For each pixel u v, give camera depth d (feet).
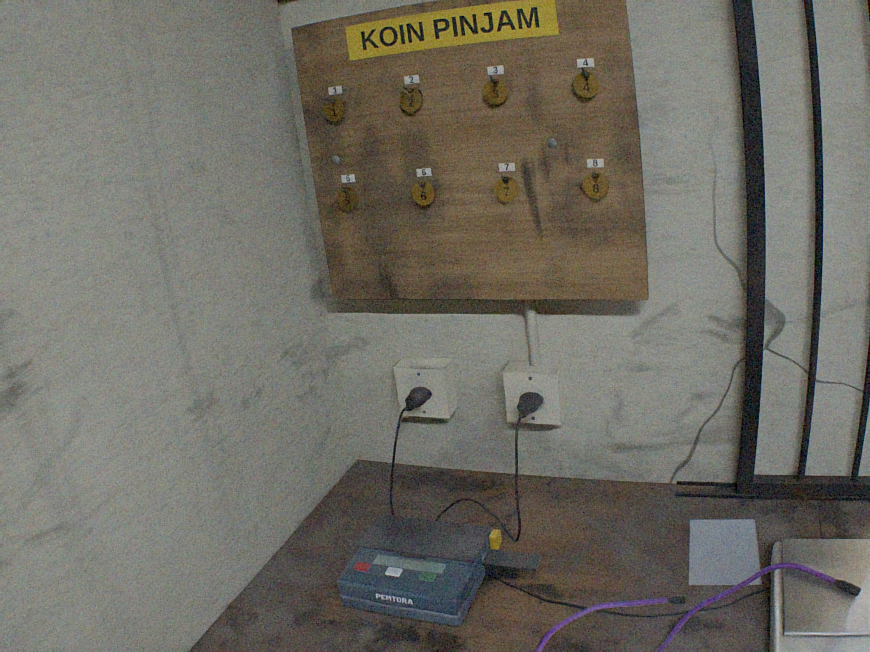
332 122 3.376
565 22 2.817
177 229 2.863
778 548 2.738
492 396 3.822
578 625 2.760
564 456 3.793
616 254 3.110
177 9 2.749
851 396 3.083
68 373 2.333
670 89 2.933
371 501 3.856
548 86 2.949
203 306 3.034
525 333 3.621
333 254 3.639
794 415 3.232
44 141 2.182
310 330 3.846
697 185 3.043
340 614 3.017
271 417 3.517
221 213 3.129
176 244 2.861
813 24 2.509
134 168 2.609
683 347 3.337
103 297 2.490
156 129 2.708
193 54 2.876
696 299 3.231
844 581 2.371
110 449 2.520
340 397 4.151
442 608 2.831
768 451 3.348
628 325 3.404
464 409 3.915
